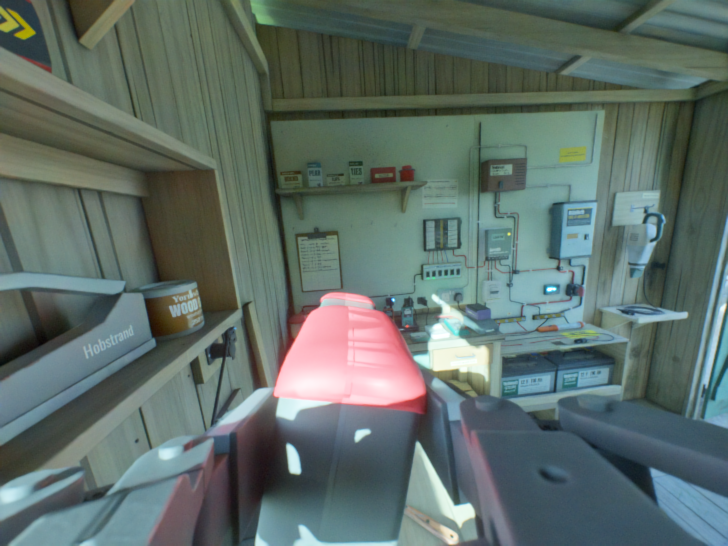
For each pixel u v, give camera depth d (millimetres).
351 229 1374
